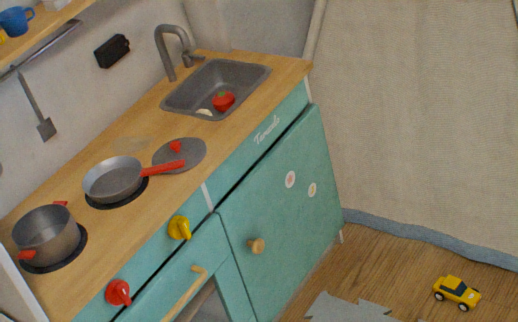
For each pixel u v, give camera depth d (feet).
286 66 5.001
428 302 5.343
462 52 4.975
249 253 4.848
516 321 5.047
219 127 4.620
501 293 5.256
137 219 4.104
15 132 4.361
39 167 4.553
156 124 4.816
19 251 3.970
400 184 5.657
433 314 5.252
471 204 5.333
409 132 5.460
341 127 5.777
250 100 4.777
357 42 5.424
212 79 5.318
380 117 5.540
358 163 5.830
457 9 4.889
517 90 4.806
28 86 4.368
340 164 5.913
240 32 5.968
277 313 5.293
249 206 4.738
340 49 5.518
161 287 4.200
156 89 5.168
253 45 6.141
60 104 4.584
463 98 5.087
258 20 6.126
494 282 5.344
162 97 5.064
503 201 5.165
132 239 3.982
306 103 5.133
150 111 4.959
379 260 5.765
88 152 4.746
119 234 4.040
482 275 5.419
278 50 6.441
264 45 6.263
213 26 5.237
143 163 4.509
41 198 4.473
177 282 4.307
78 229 4.071
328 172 5.469
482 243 5.393
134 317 4.068
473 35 4.874
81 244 4.033
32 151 4.486
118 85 4.938
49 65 4.458
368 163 5.766
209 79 5.294
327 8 5.449
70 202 4.373
